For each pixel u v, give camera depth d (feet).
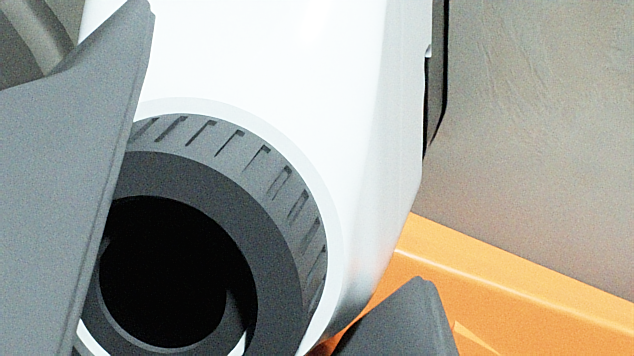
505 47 0.819
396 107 0.595
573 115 0.822
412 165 0.661
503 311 0.803
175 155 0.462
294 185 0.494
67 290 0.345
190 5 0.538
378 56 0.541
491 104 0.829
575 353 0.809
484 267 0.813
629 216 0.832
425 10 0.682
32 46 0.756
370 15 0.540
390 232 0.597
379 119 0.548
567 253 0.845
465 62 0.825
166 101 0.506
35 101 0.397
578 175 0.831
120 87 0.451
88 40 0.501
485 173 0.841
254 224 0.463
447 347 0.541
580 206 0.836
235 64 0.521
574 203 0.836
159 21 0.537
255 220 0.463
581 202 0.835
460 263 0.806
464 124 0.835
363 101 0.532
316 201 0.506
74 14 0.860
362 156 0.529
